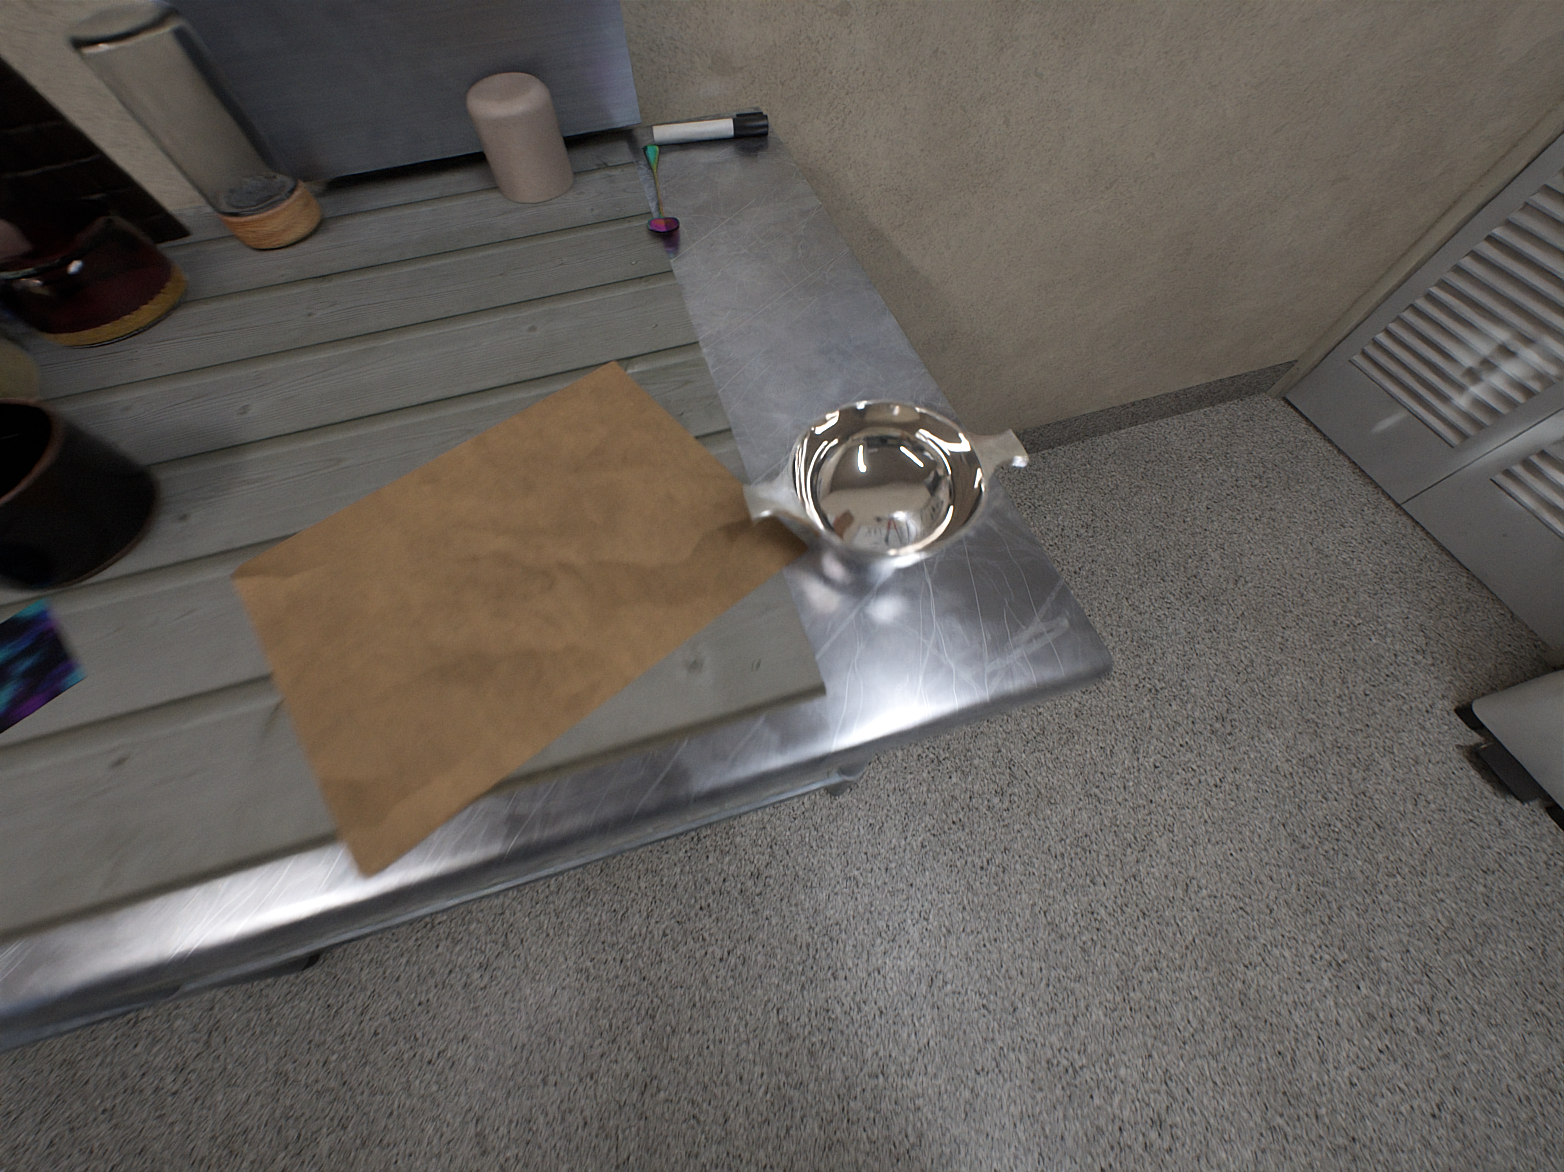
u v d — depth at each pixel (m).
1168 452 1.529
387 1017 0.979
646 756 0.297
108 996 0.272
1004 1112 0.895
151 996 0.747
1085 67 0.739
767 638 0.326
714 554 0.353
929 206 0.843
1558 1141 0.860
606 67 0.546
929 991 0.973
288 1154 0.897
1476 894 1.017
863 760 0.754
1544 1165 0.848
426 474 0.391
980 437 0.332
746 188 0.563
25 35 0.475
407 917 0.815
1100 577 1.351
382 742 0.302
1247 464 1.501
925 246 0.899
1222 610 1.300
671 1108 0.910
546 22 0.508
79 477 0.336
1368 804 1.094
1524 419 1.169
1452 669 1.217
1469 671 1.214
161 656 0.332
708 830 1.108
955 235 0.898
